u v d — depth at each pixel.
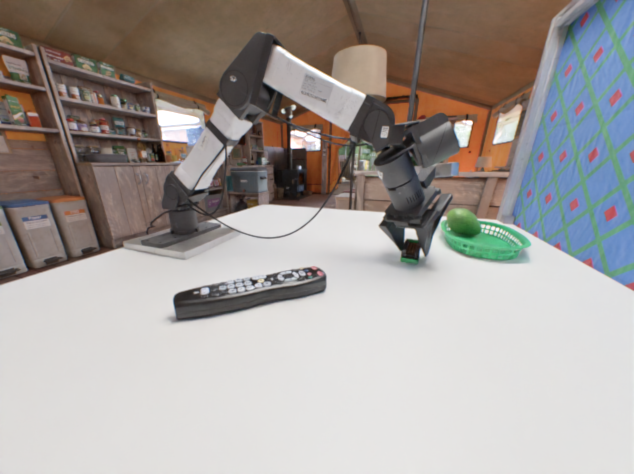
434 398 0.203
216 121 0.457
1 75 1.890
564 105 0.590
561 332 0.281
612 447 0.168
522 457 0.162
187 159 0.506
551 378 0.221
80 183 2.438
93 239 2.456
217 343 0.266
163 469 0.157
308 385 0.215
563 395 0.205
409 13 2.850
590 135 0.496
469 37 2.927
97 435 0.177
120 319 0.308
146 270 0.448
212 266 0.464
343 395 0.206
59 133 2.229
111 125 2.841
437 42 3.279
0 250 1.882
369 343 0.265
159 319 0.307
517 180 0.751
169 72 3.242
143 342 0.268
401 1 2.657
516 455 0.163
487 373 0.227
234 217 0.881
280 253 0.529
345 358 0.245
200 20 2.567
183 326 0.294
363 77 1.393
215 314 0.317
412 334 0.279
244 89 0.403
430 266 0.460
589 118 0.504
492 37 2.769
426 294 0.363
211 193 4.171
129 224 2.671
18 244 2.047
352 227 0.739
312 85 0.388
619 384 0.215
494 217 1.722
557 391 0.209
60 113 2.210
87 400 0.203
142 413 0.192
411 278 0.413
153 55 2.862
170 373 0.228
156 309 0.328
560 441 0.172
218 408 0.196
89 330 0.288
